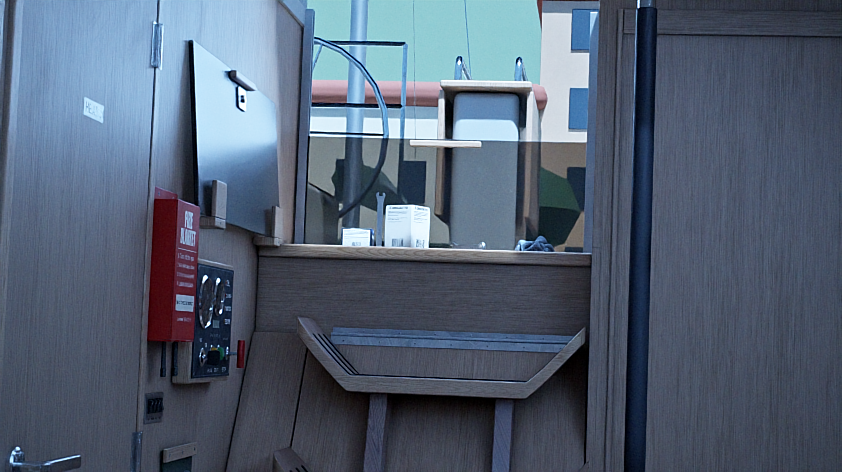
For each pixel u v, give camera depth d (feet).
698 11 10.354
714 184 10.282
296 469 9.987
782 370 10.137
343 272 11.151
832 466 10.053
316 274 11.173
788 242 10.198
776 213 10.221
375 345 10.957
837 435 10.065
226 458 10.444
